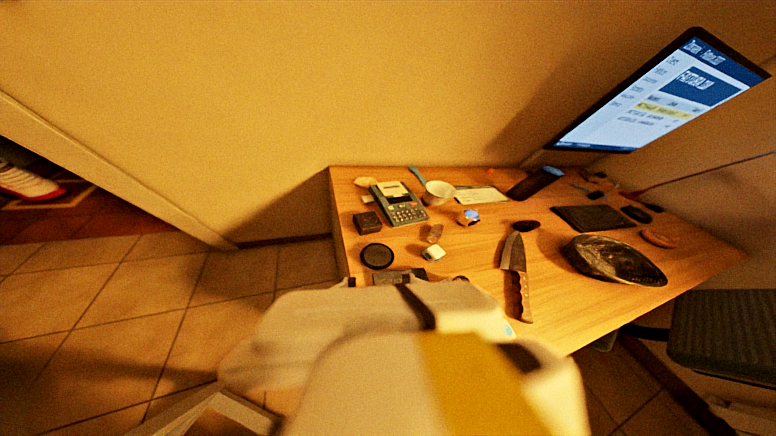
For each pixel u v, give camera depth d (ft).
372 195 1.590
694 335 1.577
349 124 1.550
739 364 1.282
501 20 1.139
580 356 2.969
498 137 2.124
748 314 1.549
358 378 0.225
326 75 1.195
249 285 2.853
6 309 2.191
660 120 1.838
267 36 0.976
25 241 2.740
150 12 0.827
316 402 0.216
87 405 1.812
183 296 2.598
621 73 1.699
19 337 2.051
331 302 0.525
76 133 1.177
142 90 1.060
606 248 1.660
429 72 1.319
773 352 1.259
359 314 0.423
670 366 2.803
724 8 1.375
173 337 2.275
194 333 2.336
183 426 1.597
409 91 1.411
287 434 0.207
